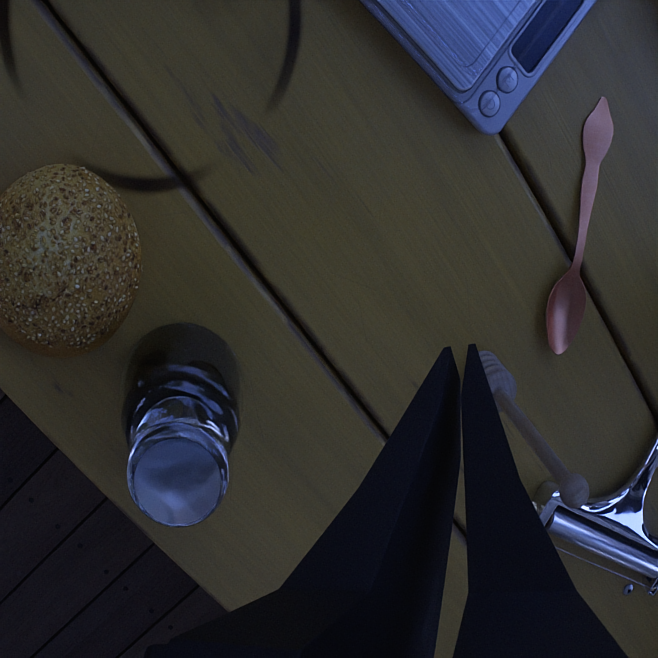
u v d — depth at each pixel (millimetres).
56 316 280
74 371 325
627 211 351
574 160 337
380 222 330
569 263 355
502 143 329
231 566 375
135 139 298
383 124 315
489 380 337
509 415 321
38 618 1467
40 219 269
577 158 337
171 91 294
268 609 105
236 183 312
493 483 117
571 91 326
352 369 351
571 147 335
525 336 363
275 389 347
